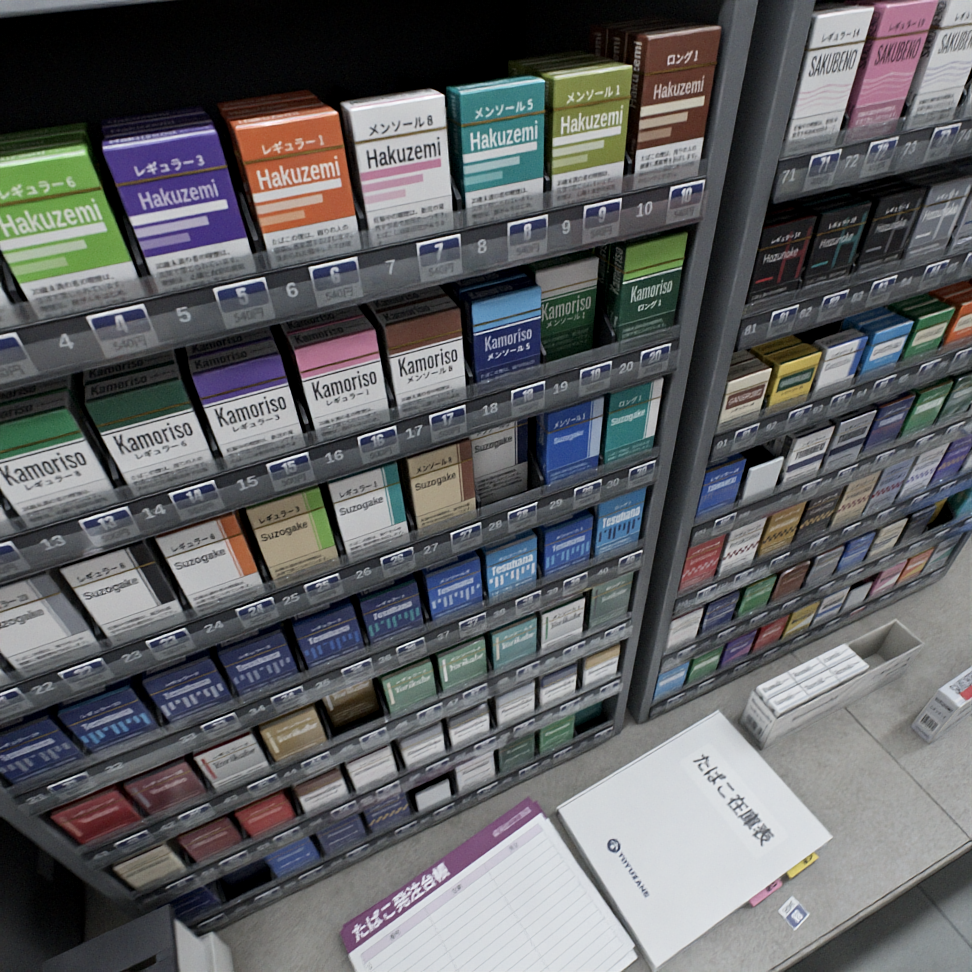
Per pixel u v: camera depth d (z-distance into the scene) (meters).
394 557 0.583
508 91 0.393
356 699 0.736
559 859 0.895
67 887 0.859
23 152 0.332
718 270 0.571
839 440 0.792
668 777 0.962
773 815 0.916
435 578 0.633
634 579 0.792
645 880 0.864
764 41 0.461
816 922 0.841
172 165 0.345
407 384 0.487
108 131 0.355
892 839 0.908
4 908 0.714
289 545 0.533
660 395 0.610
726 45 0.431
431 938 0.834
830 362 0.690
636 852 0.890
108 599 0.491
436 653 0.720
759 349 0.683
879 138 0.530
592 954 0.814
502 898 0.864
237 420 0.448
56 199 0.333
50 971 0.663
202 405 0.460
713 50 0.431
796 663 1.118
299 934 0.860
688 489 0.717
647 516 0.717
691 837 0.900
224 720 0.619
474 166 0.411
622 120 0.434
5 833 0.763
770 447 0.798
